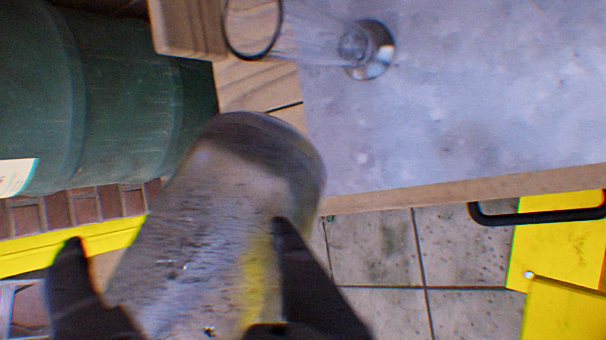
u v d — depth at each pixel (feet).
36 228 3.699
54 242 4.445
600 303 0.791
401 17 1.084
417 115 1.082
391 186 1.138
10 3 2.549
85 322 0.329
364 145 1.173
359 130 1.178
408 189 1.116
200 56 1.347
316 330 0.324
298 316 0.371
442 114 1.047
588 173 0.890
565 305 0.824
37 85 2.435
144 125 3.019
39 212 3.745
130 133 2.958
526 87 0.939
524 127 0.948
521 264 3.626
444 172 1.056
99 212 4.160
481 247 3.847
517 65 0.945
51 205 3.820
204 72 3.455
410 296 4.271
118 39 2.944
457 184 1.044
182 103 3.204
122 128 2.894
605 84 0.858
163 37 1.238
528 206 3.559
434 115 1.058
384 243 4.379
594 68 0.866
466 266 3.937
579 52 0.878
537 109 0.930
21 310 9.545
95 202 4.142
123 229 5.053
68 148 2.646
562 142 0.909
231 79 1.436
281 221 0.519
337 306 0.384
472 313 3.936
